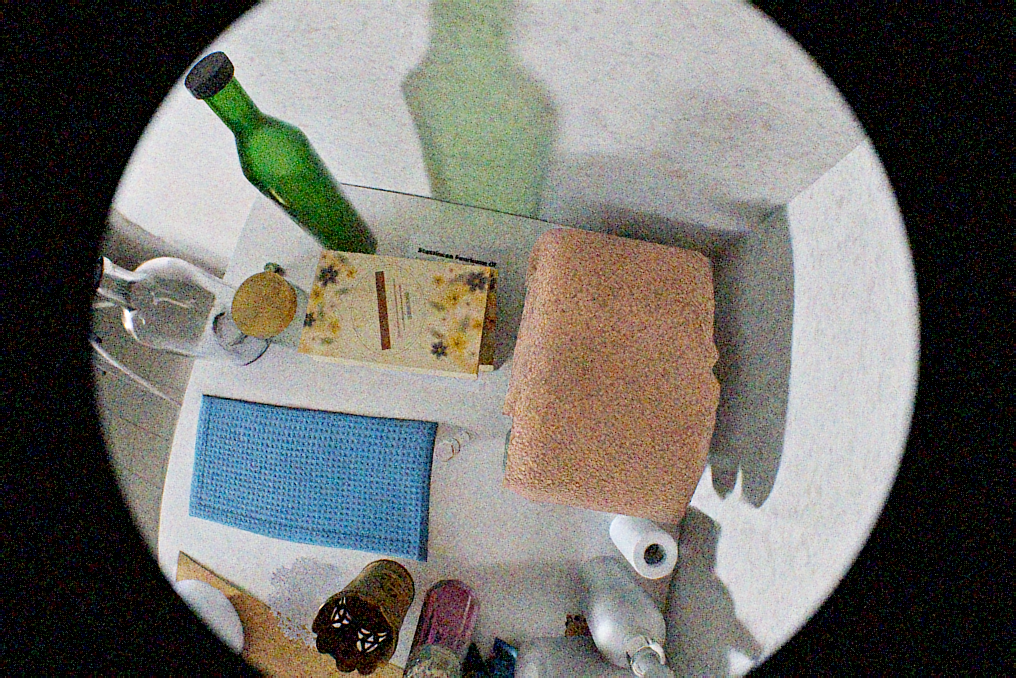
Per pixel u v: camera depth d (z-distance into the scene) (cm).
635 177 34.0
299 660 34.5
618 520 37.0
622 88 24.7
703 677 25.9
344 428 39.8
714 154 28.5
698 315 28.0
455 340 34.0
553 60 23.8
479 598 36.6
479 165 37.6
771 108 22.5
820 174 26.6
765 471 27.7
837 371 22.6
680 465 25.9
